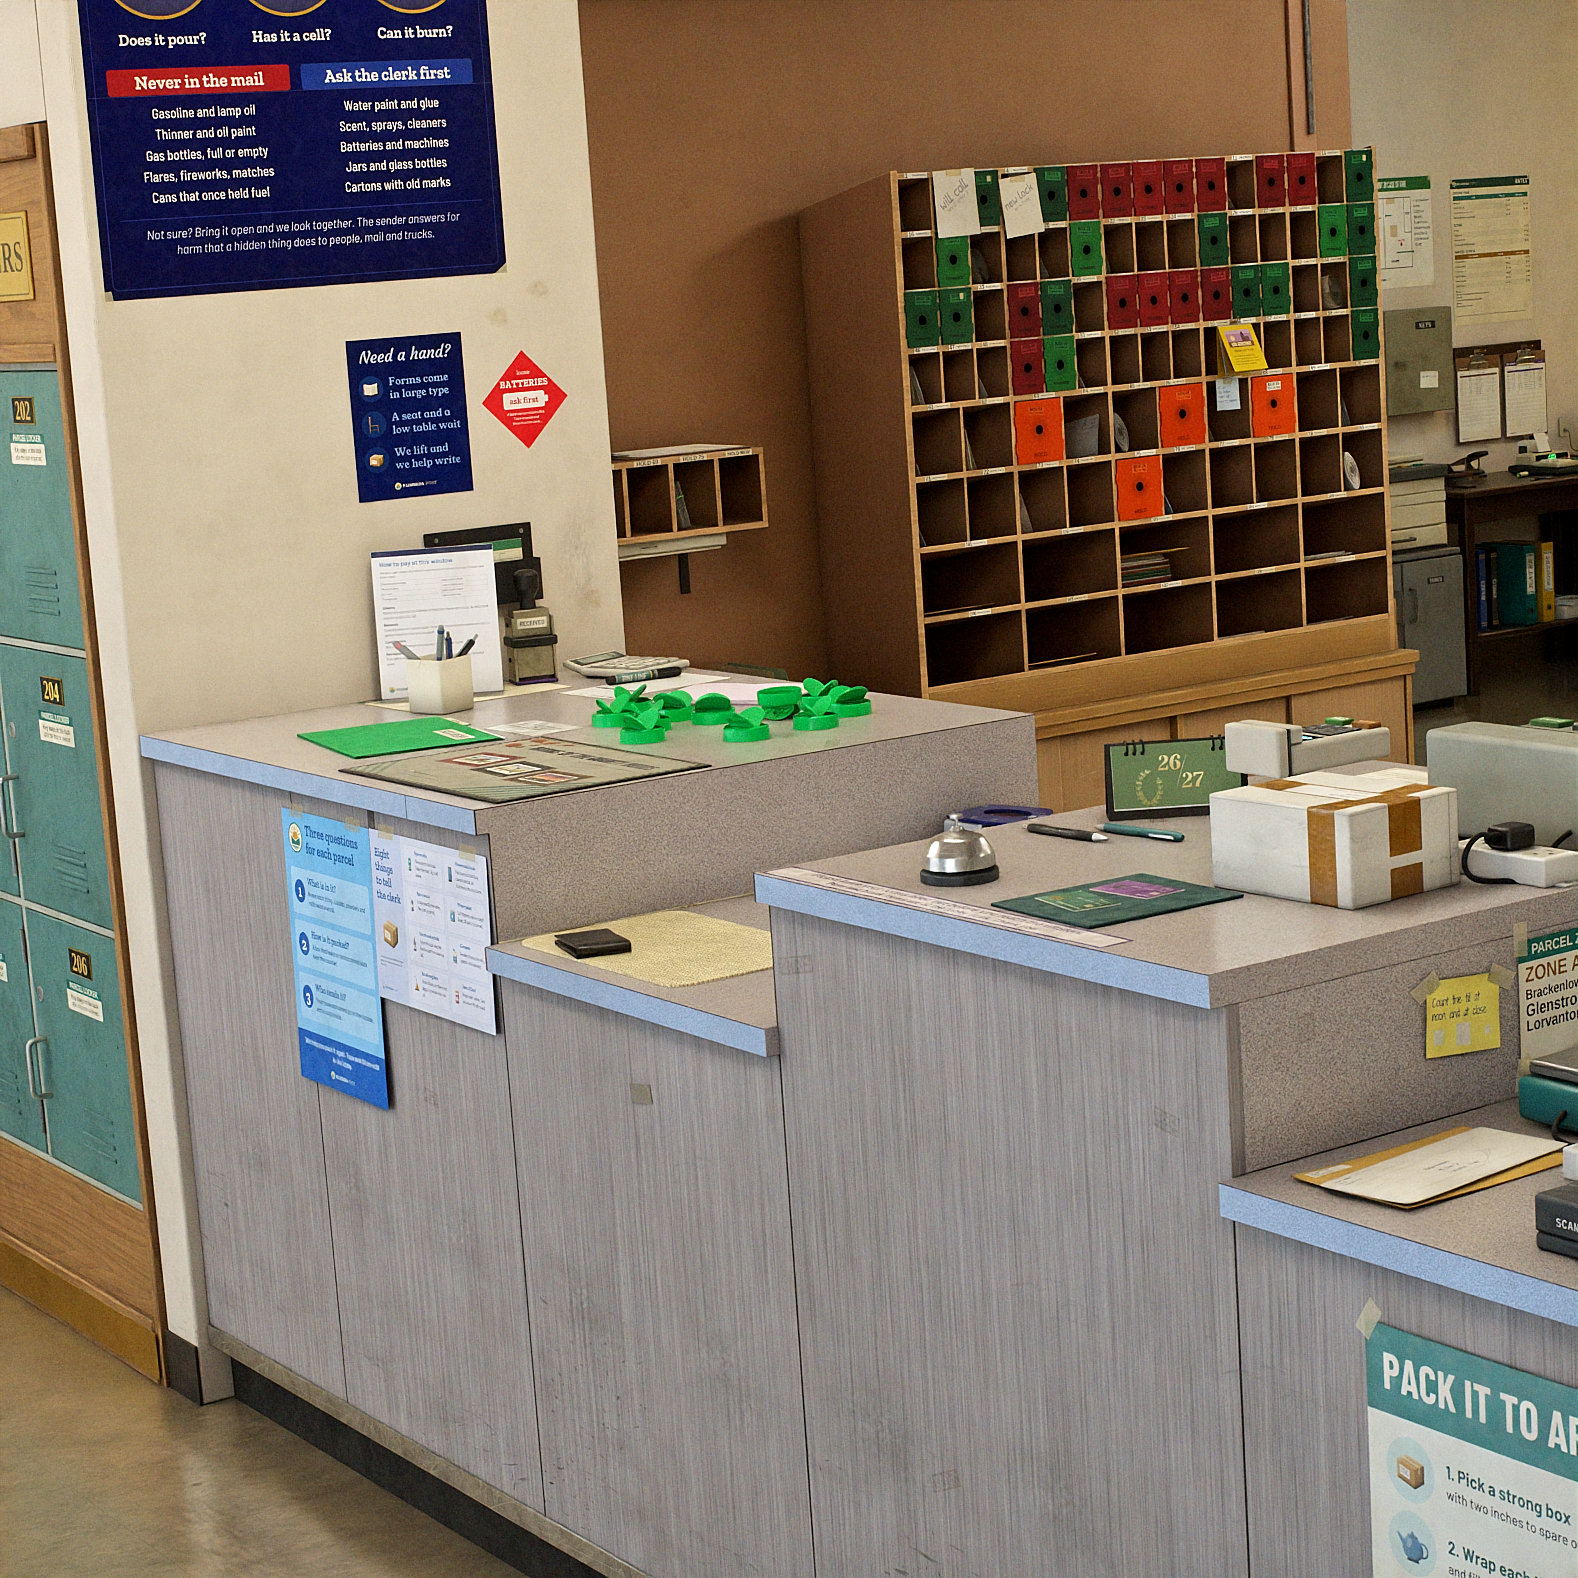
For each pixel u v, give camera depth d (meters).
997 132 8.044
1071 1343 3.350
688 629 7.688
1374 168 8.212
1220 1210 3.092
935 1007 3.464
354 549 5.307
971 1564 3.562
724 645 7.749
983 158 8.028
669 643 7.663
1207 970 3.071
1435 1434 2.911
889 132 7.865
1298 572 8.217
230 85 5.106
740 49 7.609
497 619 5.310
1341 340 8.250
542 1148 4.248
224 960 5.025
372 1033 4.605
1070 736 7.831
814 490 7.848
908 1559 3.665
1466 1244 2.854
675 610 7.663
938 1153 3.499
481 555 5.302
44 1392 5.419
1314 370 8.170
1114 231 7.857
